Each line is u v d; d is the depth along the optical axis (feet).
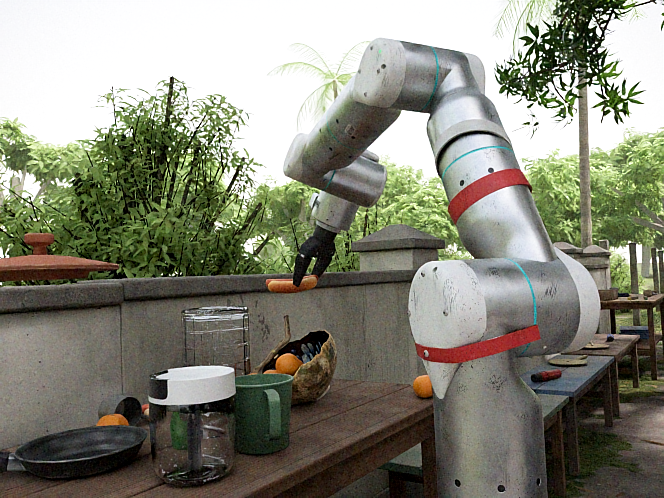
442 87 2.779
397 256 9.120
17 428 3.923
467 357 2.015
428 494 4.607
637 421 12.673
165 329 4.989
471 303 2.009
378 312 8.023
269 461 3.085
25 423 3.969
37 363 4.062
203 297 5.370
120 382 4.601
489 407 2.024
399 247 8.996
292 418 4.007
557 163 68.220
